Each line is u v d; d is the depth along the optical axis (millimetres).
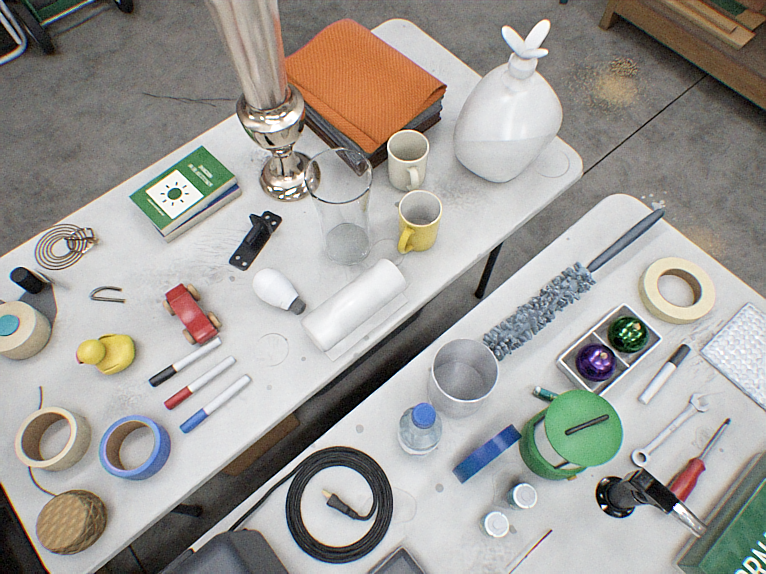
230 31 752
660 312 968
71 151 2101
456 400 806
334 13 2400
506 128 953
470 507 855
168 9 2427
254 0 711
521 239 1907
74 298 1018
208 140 1170
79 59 2306
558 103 995
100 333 987
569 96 2179
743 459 879
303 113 943
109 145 2110
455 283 1840
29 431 880
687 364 946
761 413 909
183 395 921
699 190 1981
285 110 918
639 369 944
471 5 2408
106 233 1076
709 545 756
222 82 2239
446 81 1230
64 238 1057
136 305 1010
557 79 2217
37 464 846
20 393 943
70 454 863
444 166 1131
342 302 927
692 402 911
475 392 928
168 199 1054
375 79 1110
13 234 1948
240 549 643
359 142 1055
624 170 2024
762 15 2070
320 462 880
